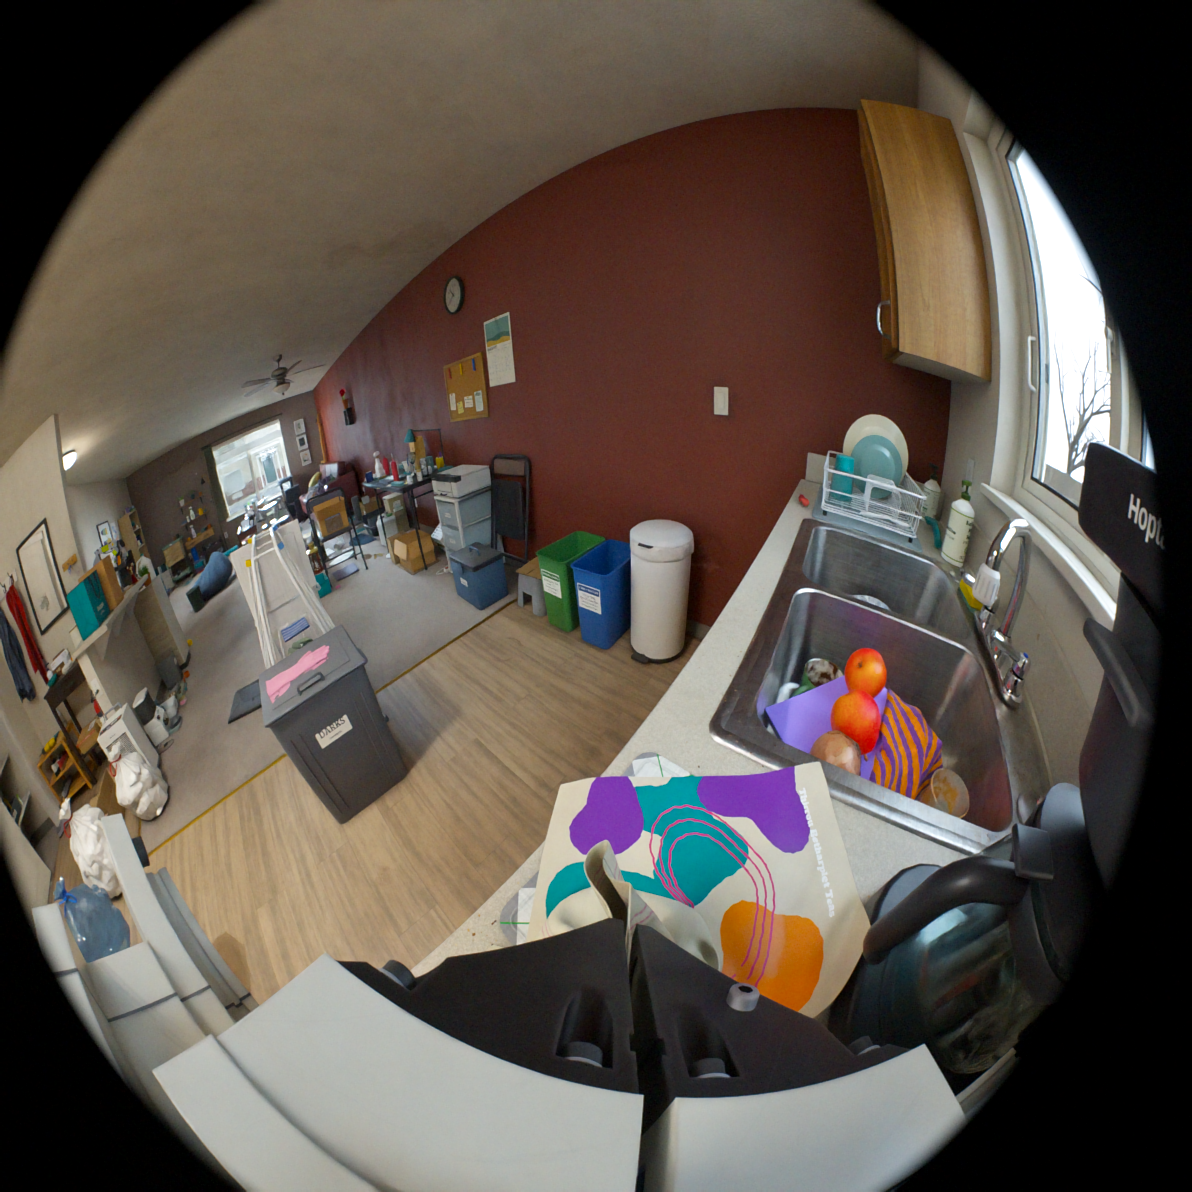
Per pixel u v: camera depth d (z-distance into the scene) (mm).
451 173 1164
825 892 193
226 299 1285
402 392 3367
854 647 518
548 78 599
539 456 2364
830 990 123
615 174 1177
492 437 2625
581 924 210
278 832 1107
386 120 630
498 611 2457
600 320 1651
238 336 1939
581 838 278
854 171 526
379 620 2526
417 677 1957
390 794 1327
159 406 2000
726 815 274
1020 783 148
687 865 245
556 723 1614
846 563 764
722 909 209
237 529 5764
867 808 234
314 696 1011
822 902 188
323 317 2621
